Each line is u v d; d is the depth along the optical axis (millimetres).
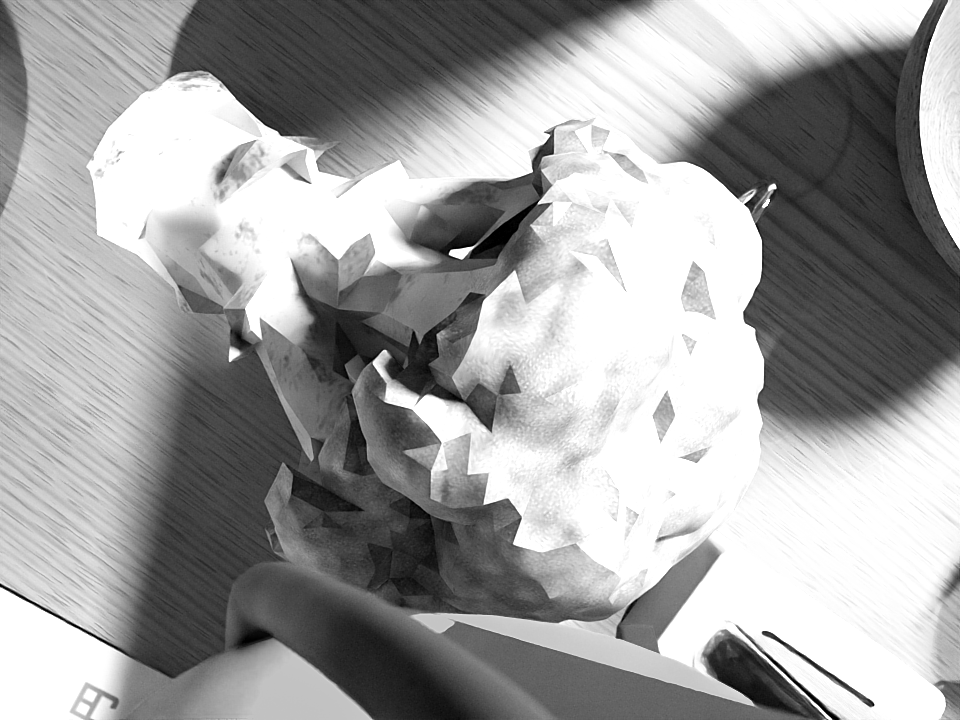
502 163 322
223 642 327
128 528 321
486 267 213
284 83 314
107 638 323
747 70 326
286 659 86
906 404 340
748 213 236
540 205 191
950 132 323
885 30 329
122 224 257
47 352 314
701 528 231
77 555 320
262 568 84
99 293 314
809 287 333
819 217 332
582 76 321
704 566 309
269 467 323
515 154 322
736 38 325
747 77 326
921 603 346
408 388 189
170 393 319
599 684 74
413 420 185
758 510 338
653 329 186
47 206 311
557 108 322
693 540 231
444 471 186
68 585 321
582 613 228
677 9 322
